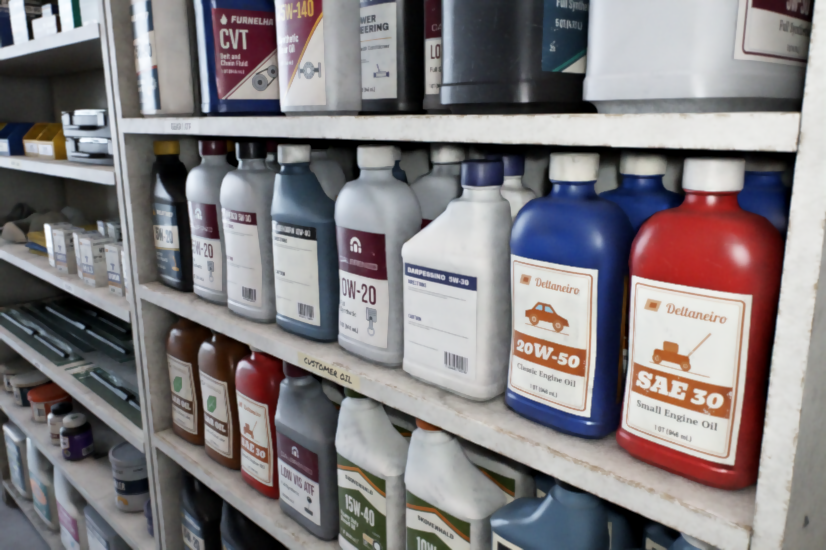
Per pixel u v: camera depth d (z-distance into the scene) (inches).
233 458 39.85
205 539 43.74
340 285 29.52
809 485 17.68
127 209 42.07
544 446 21.43
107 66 40.65
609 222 20.27
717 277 17.64
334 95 28.20
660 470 19.89
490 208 23.27
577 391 21.45
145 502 53.14
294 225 30.78
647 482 19.25
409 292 26.07
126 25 39.81
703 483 19.12
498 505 26.53
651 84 17.76
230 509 41.36
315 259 30.31
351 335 29.24
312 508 33.35
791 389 15.82
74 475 61.18
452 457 27.31
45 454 66.31
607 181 30.85
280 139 39.20
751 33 16.99
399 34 30.24
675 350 18.83
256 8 34.23
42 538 78.22
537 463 21.58
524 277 22.20
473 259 23.48
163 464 45.94
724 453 18.42
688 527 18.17
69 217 71.98
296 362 30.81
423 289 25.45
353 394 30.47
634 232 21.10
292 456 33.95
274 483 36.70
